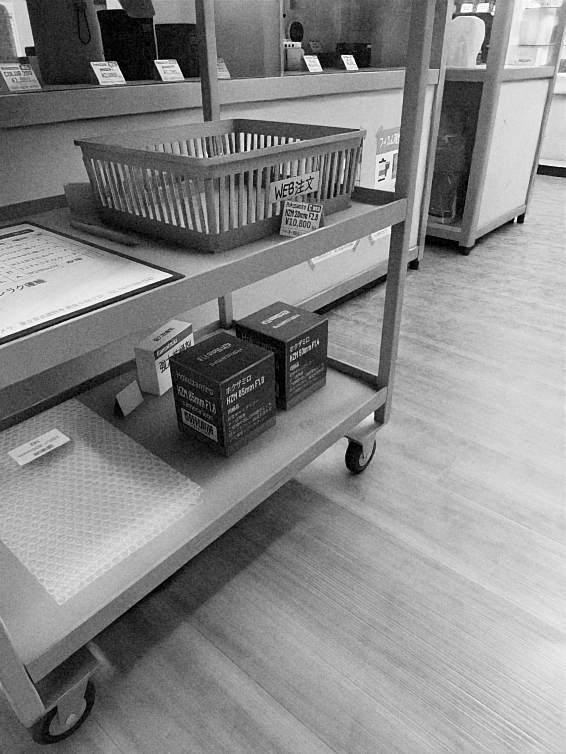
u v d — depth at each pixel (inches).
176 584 30.03
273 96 42.01
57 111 30.05
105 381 36.49
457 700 24.44
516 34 117.27
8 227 26.42
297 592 29.52
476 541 32.43
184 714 24.05
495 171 74.98
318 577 30.35
